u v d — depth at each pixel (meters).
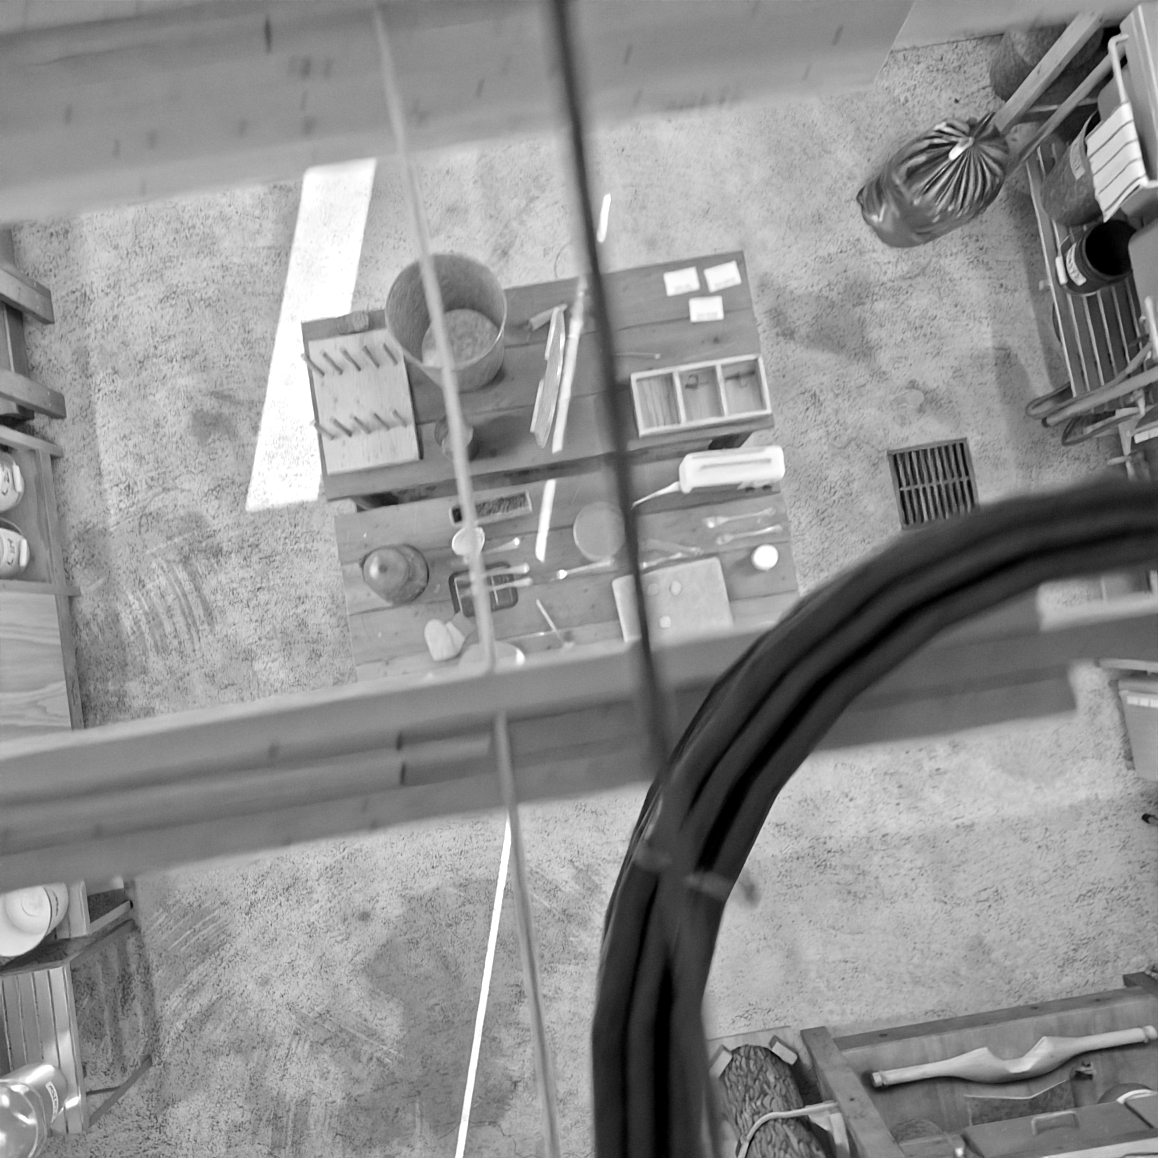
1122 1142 2.169
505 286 3.225
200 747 0.691
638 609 0.299
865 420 3.195
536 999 0.696
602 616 2.398
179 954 3.069
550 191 3.249
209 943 3.071
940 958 3.071
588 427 2.462
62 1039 2.643
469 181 3.251
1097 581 3.158
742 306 2.485
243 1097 3.038
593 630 2.395
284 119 0.781
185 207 3.243
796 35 0.784
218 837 0.697
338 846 3.093
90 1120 2.663
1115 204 2.493
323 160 0.854
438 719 0.692
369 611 2.401
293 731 0.692
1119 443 3.191
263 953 3.069
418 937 3.073
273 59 0.739
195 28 0.728
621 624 2.381
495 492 2.420
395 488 2.451
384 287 3.225
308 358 2.307
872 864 3.092
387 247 3.234
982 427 3.194
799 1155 2.417
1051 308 3.223
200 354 3.207
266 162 0.842
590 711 0.705
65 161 0.789
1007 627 0.698
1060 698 0.705
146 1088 3.039
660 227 3.241
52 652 2.919
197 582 3.153
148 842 0.697
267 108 0.763
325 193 3.247
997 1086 2.850
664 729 0.301
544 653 2.391
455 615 2.393
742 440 2.699
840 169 3.256
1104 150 2.496
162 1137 3.029
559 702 0.693
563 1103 3.038
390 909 3.080
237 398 3.197
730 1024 3.056
